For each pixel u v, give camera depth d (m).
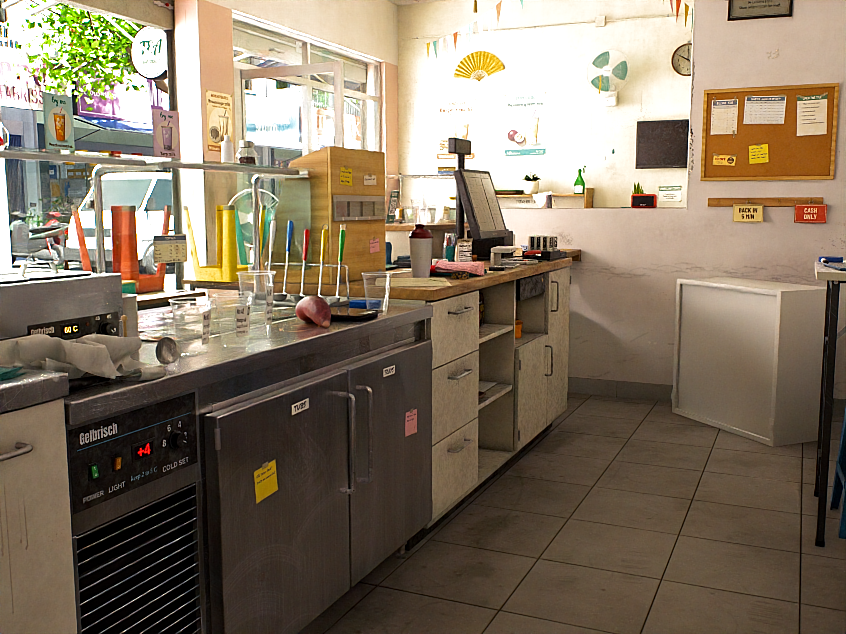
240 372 1.819
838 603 2.517
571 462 3.898
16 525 1.323
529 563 2.801
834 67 4.546
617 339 5.191
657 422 4.612
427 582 2.661
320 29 7.392
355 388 2.301
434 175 8.546
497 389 3.583
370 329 2.360
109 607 1.632
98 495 1.523
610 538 3.010
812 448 4.116
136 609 1.700
